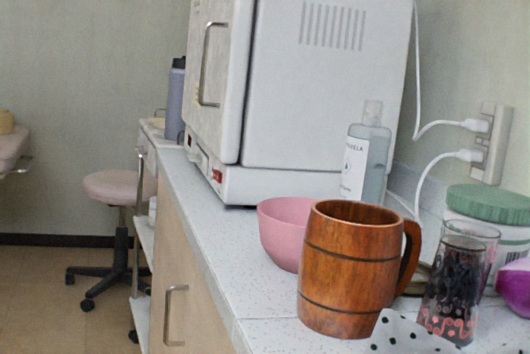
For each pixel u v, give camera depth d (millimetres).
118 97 2642
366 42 844
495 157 807
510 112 796
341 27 827
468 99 908
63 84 2560
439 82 991
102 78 2601
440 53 990
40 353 1791
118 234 2245
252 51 813
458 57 937
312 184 879
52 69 2530
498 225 611
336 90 849
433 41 1012
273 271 647
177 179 1021
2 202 2608
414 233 540
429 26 1026
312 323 510
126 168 2733
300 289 521
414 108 1071
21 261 2495
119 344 1923
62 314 2074
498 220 607
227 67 811
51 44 2502
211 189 979
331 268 488
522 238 616
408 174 1054
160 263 1201
